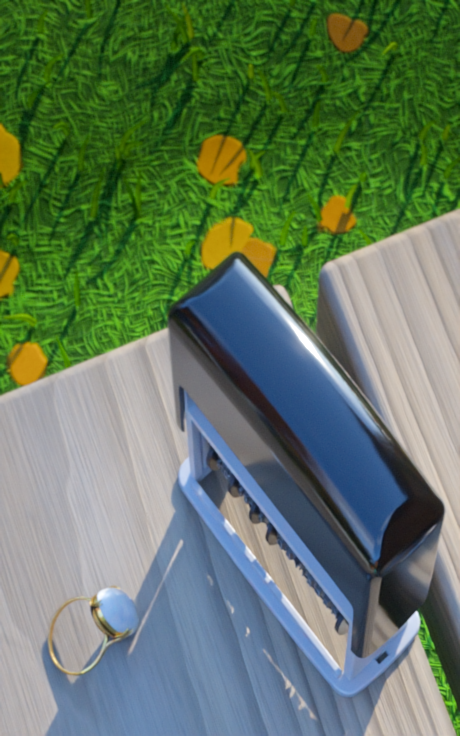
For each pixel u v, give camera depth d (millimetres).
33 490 464
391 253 490
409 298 486
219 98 1372
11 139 1353
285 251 1334
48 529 461
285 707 449
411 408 476
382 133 1370
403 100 1379
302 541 422
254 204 1345
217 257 1330
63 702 447
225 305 390
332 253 1336
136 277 1322
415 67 1389
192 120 1365
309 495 383
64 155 1351
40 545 459
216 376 391
